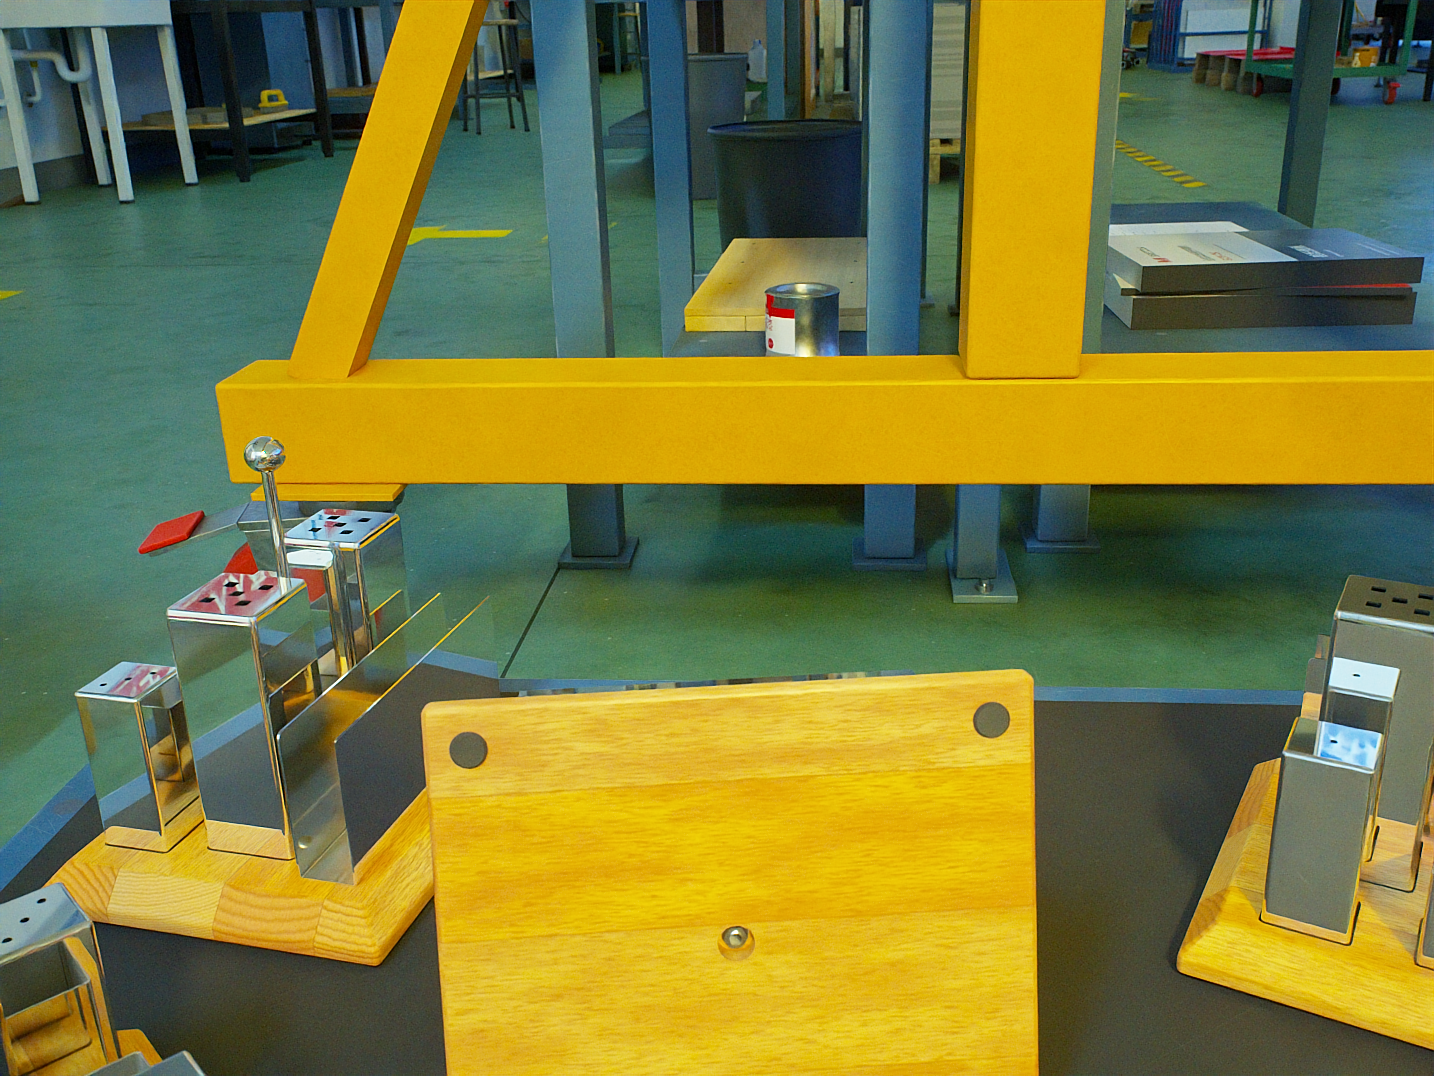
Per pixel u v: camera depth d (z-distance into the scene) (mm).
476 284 2908
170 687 596
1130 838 630
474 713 423
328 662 656
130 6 4332
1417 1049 502
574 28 1229
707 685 510
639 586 1357
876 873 437
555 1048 440
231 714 574
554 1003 437
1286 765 510
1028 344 973
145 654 1245
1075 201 936
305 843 582
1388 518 1471
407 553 1459
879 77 1221
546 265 3103
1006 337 973
